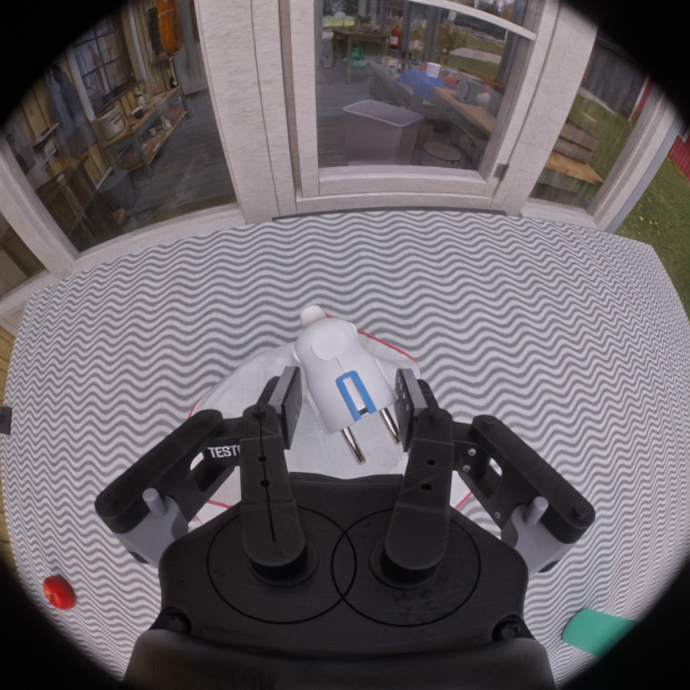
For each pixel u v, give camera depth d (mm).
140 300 389
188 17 1634
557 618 188
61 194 645
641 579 170
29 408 294
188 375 342
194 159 1888
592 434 313
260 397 118
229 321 375
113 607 180
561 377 351
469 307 394
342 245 433
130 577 215
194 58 2437
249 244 433
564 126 610
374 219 461
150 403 323
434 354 363
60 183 636
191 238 442
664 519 217
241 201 635
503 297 404
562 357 365
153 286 400
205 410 95
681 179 2606
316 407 130
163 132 1911
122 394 325
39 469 253
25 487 229
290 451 212
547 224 495
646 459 283
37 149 634
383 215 466
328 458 218
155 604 203
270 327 373
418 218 467
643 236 1795
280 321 377
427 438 87
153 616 192
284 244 433
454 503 285
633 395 336
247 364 251
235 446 94
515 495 68
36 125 545
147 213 1600
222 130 448
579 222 793
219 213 694
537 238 471
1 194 253
